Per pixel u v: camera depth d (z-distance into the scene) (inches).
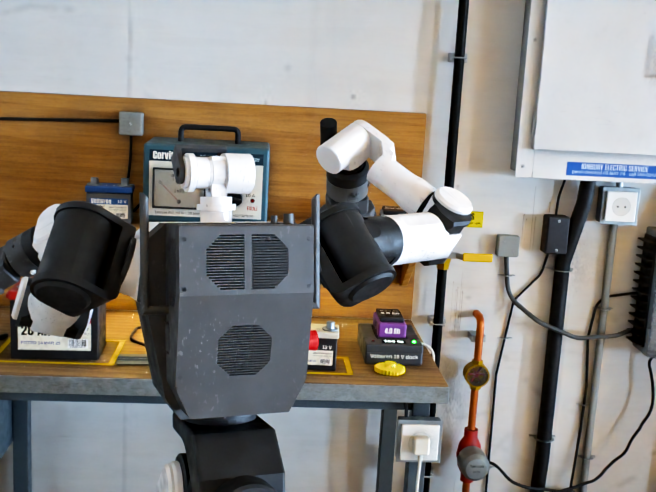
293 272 52.93
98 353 81.75
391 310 89.71
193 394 52.81
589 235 101.65
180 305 50.95
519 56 97.17
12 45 93.01
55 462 102.04
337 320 99.16
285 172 96.85
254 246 56.72
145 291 53.56
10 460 101.59
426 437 80.46
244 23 94.34
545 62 92.83
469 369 100.39
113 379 77.75
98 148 94.87
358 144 73.02
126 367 80.44
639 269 102.88
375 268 59.18
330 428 103.76
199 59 94.70
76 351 81.40
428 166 98.74
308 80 95.97
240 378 53.49
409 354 85.02
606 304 102.29
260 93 95.85
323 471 104.72
